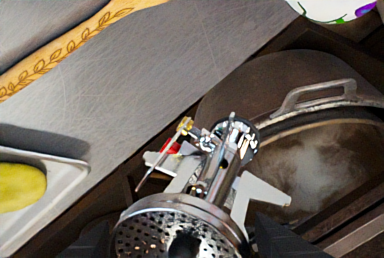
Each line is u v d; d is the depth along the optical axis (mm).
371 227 1790
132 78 741
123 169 2570
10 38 649
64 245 2895
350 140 2347
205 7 679
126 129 814
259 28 724
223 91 2104
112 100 764
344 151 2373
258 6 696
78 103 754
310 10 537
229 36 723
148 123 815
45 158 791
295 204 2432
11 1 612
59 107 751
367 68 2366
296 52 2117
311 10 537
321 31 2167
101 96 753
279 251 251
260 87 2021
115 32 678
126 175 2560
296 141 2427
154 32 691
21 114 745
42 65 666
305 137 2419
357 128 2303
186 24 693
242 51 748
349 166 2374
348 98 1925
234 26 712
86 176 843
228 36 723
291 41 2154
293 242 256
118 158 860
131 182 2555
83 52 690
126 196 2538
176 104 797
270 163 2438
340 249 1852
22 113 744
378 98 1991
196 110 2371
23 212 902
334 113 1979
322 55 2129
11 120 749
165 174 2585
